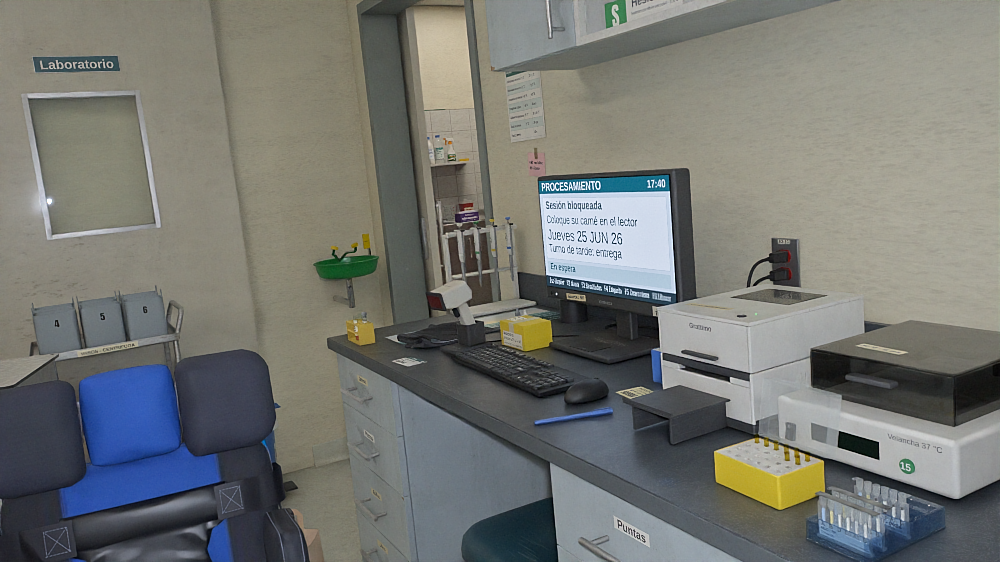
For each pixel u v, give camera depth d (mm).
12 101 3097
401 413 2075
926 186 1432
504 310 2572
